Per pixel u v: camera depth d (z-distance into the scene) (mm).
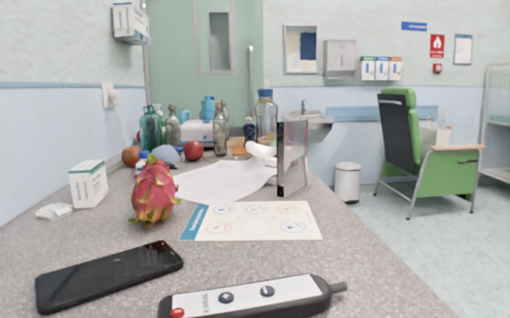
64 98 714
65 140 715
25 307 281
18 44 532
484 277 1672
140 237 443
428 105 3061
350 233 443
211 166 854
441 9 2882
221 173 780
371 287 318
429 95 3061
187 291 320
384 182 3220
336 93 2970
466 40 2966
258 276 345
